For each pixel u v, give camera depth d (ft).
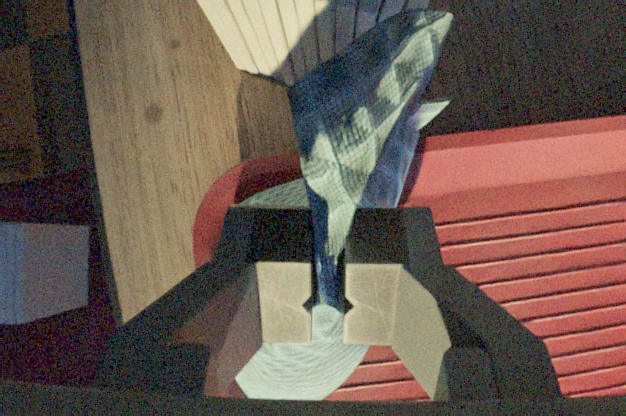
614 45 1.103
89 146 1.131
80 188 2.074
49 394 0.191
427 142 1.043
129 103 1.133
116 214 1.124
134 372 0.229
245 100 1.124
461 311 0.258
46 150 3.654
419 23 0.282
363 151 0.286
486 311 0.257
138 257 1.119
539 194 1.087
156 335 0.245
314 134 0.279
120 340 0.242
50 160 3.650
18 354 2.057
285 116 1.120
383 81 0.280
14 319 1.582
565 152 1.056
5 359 2.058
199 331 0.264
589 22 1.107
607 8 1.106
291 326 0.317
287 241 0.304
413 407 0.189
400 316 0.303
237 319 0.291
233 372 0.303
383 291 0.300
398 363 1.084
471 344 0.250
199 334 0.264
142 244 1.120
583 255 1.079
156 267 1.117
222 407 0.189
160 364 0.233
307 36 0.783
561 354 1.072
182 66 1.132
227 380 0.300
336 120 0.276
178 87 1.131
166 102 1.130
